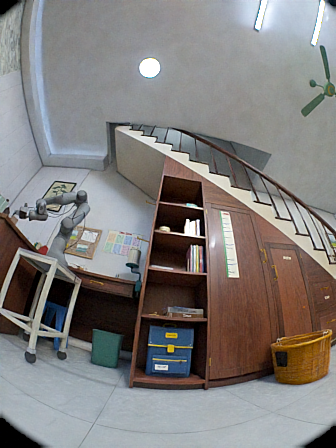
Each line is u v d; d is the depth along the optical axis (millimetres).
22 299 803
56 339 859
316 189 3051
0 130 1393
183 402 418
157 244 1364
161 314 1098
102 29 1142
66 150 2824
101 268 1814
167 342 800
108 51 1459
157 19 1098
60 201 1239
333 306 922
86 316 1404
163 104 2178
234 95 1945
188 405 387
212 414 294
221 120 2302
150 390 542
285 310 920
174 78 1843
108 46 1392
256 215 1504
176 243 1329
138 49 1480
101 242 2034
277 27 889
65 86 1804
